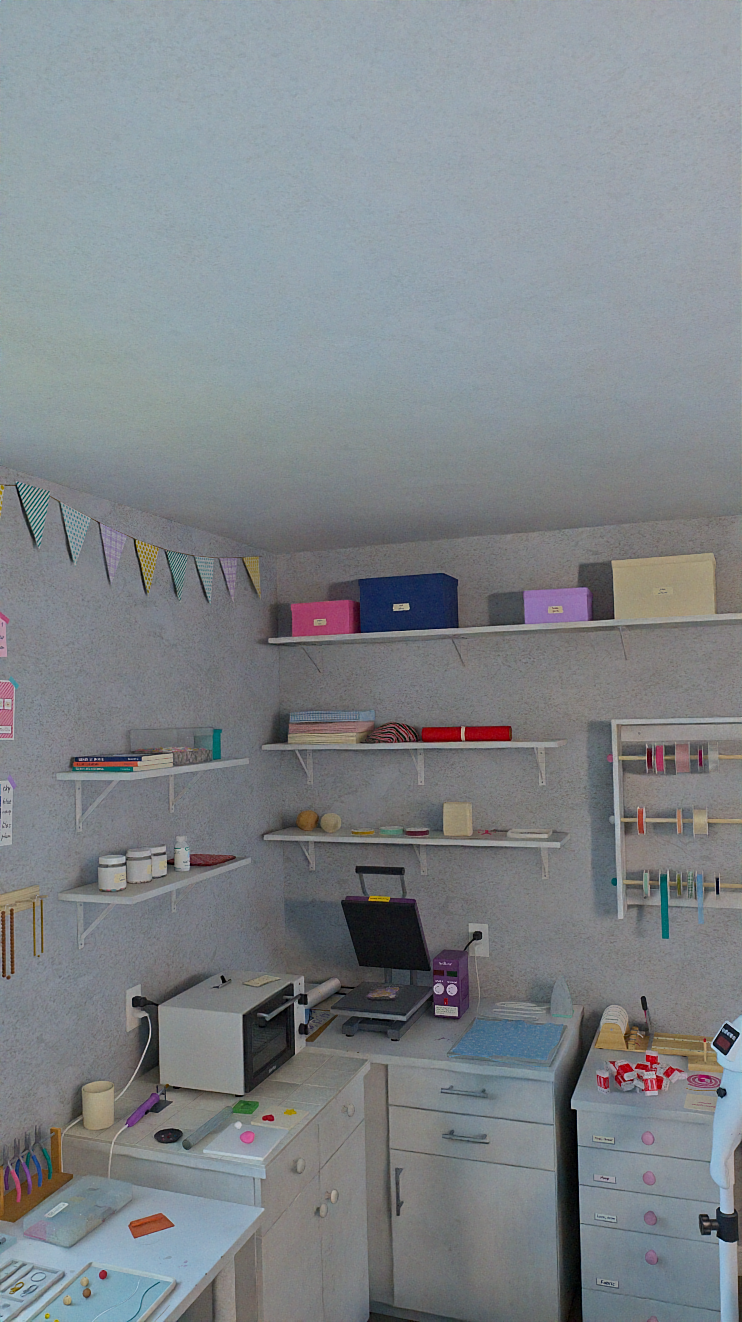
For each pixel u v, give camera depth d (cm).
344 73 89.1
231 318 145.0
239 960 326.8
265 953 345.3
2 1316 171.4
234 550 335.1
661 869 314.9
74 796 247.2
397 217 116.1
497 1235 269.7
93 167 103.4
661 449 227.4
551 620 308.6
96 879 254.4
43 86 89.6
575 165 105.5
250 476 244.0
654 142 101.4
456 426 204.7
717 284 136.9
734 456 235.5
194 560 309.1
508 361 166.3
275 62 87.3
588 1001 321.7
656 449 227.3
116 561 267.0
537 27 83.4
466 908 337.2
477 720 338.0
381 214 115.3
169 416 192.5
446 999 309.5
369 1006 296.1
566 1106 286.0
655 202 113.8
